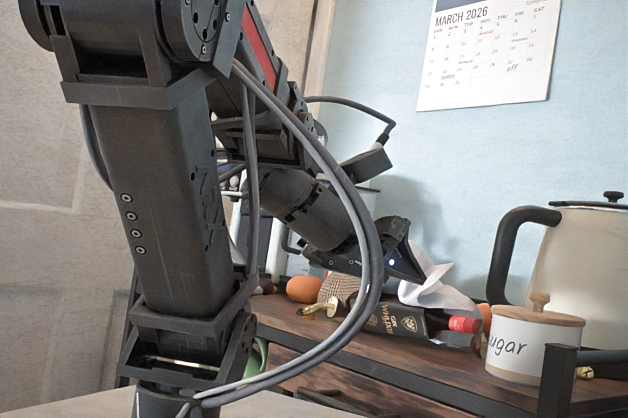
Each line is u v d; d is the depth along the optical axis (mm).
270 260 1185
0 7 1198
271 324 872
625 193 982
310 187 604
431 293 780
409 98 1358
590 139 1037
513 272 1110
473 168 1206
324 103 1575
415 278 636
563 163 1067
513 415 579
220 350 445
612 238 738
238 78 363
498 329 640
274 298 1097
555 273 764
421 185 1298
